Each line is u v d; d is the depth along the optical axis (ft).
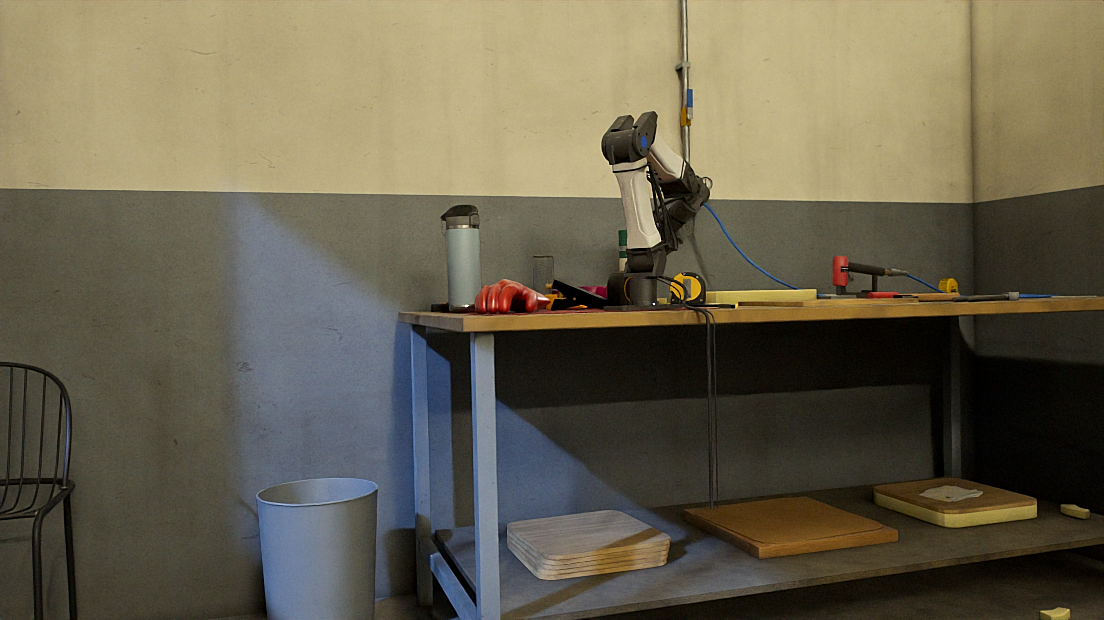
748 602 8.135
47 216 7.554
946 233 10.525
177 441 7.899
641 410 9.313
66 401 6.942
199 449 7.957
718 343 9.588
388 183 8.455
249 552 8.102
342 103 8.311
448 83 8.624
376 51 8.403
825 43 9.964
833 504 8.884
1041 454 9.784
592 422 9.141
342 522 6.954
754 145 9.696
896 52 10.267
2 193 7.446
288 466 8.200
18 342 7.498
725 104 9.577
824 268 9.998
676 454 9.447
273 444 8.156
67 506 7.054
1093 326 9.121
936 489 8.534
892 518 8.295
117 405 7.743
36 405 7.546
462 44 8.663
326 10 8.254
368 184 8.396
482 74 8.729
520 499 8.908
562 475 9.046
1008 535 7.646
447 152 8.630
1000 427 10.327
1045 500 9.750
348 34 8.320
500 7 8.778
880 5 10.189
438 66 8.591
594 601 6.225
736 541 7.460
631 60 9.226
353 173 8.351
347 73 8.322
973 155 10.609
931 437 10.495
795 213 9.870
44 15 7.527
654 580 6.652
